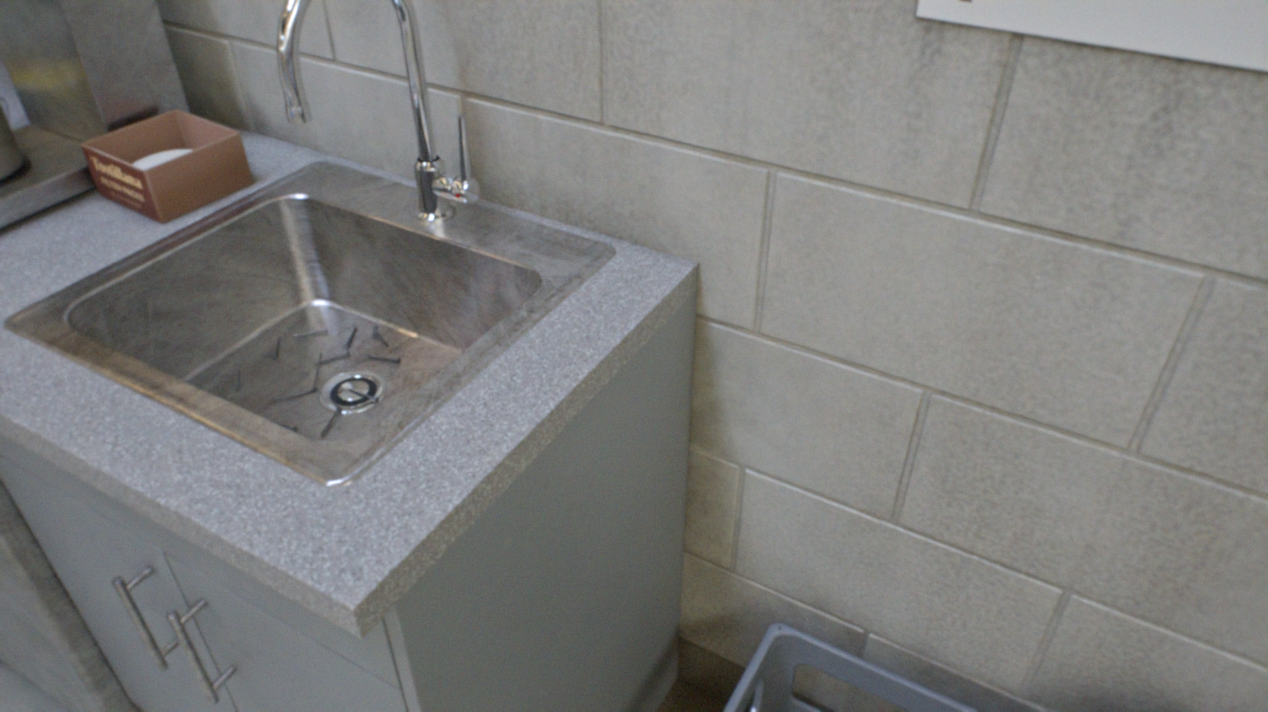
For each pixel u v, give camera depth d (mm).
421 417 914
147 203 1228
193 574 1007
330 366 1264
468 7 1134
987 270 972
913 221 985
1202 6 751
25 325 1040
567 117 1152
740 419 1273
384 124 1321
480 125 1228
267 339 1314
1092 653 1177
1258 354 878
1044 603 1173
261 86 1414
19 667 1632
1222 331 883
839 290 1079
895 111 931
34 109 1364
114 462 866
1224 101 782
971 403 1074
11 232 1218
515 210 1271
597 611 1226
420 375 1248
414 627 824
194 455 874
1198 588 1047
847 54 925
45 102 1338
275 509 818
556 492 999
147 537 1019
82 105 1291
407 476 852
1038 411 1031
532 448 918
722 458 1339
